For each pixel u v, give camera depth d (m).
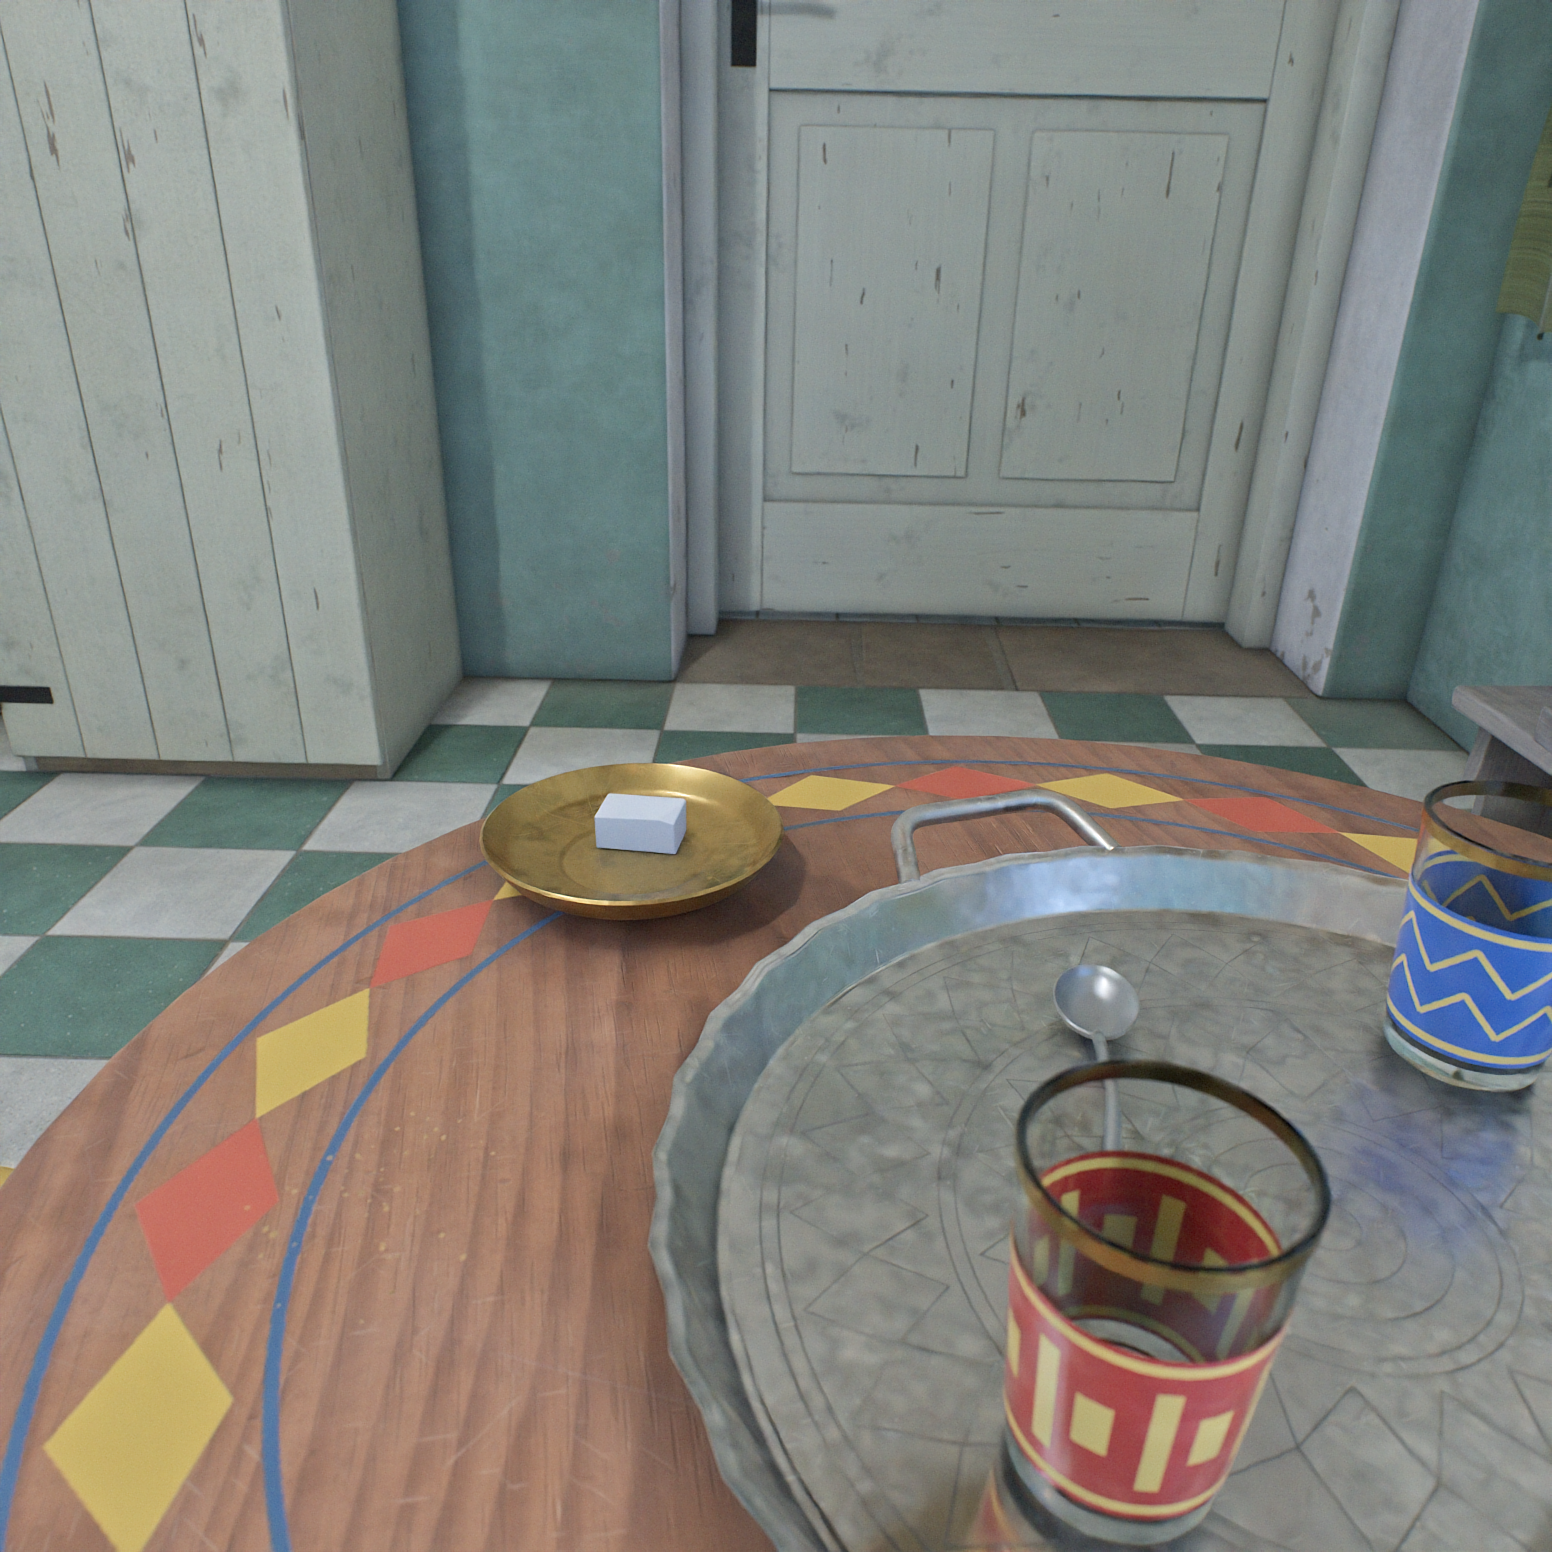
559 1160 0.362
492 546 1.936
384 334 1.601
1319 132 1.955
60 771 1.679
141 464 1.472
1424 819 0.381
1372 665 1.992
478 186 1.716
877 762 0.621
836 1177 0.353
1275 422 2.104
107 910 1.359
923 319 2.115
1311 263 1.973
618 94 1.664
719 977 0.448
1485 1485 0.271
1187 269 2.072
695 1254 0.316
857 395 2.172
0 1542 0.257
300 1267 0.324
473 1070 0.398
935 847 0.541
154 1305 0.313
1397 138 1.800
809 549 2.286
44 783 1.642
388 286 1.612
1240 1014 0.428
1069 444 2.200
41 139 1.323
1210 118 1.980
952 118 1.988
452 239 1.745
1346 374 1.948
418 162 1.704
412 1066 0.399
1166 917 0.485
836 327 2.123
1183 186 2.018
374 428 1.573
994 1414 0.285
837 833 0.551
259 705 1.605
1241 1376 0.231
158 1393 0.290
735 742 1.808
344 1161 0.360
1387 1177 0.357
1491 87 1.638
